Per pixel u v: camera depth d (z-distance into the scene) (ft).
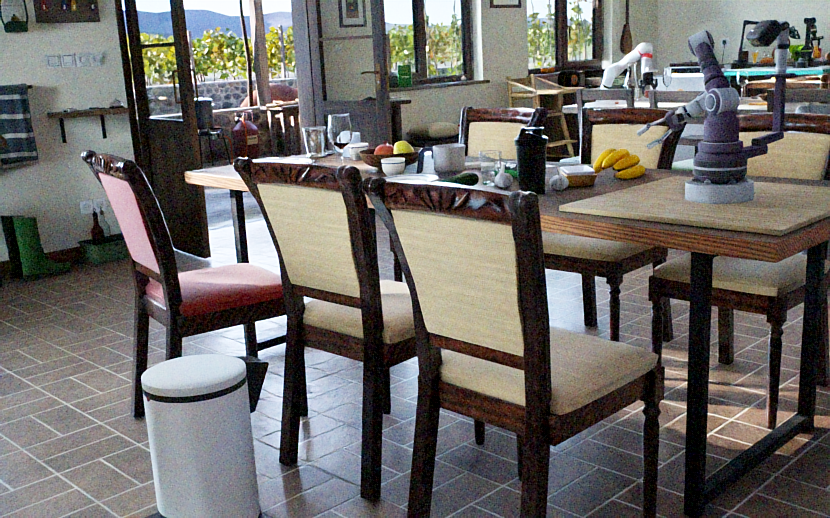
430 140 23.944
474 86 26.179
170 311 8.986
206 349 12.406
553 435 6.193
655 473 7.196
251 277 9.802
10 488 8.606
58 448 9.448
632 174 9.258
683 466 8.385
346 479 8.455
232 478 7.382
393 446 9.105
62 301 15.279
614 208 7.518
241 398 7.393
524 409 6.338
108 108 18.119
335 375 11.172
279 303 9.560
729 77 29.117
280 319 13.632
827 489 7.841
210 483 7.284
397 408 10.058
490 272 6.024
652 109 11.340
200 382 7.140
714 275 9.115
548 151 28.412
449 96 25.507
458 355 7.030
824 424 9.123
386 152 10.826
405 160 10.624
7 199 17.342
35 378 11.591
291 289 8.429
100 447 9.422
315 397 10.494
